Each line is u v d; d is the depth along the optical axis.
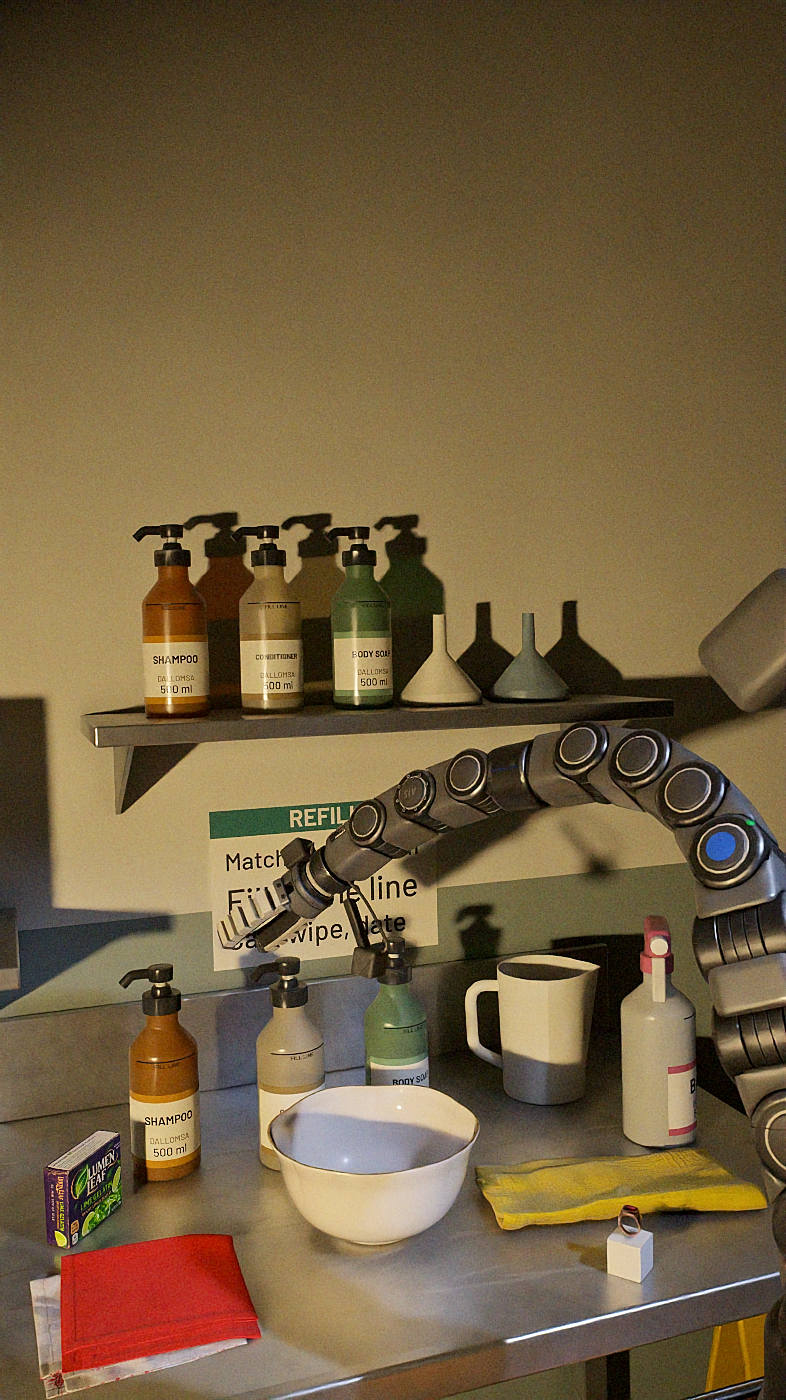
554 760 0.886
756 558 1.651
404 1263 0.995
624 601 1.580
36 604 1.321
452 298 1.480
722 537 1.630
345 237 1.430
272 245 1.399
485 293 1.495
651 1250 0.977
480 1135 1.248
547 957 1.415
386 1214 0.981
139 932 1.374
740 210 1.621
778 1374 0.688
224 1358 0.870
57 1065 1.330
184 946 1.392
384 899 1.472
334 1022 1.441
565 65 1.523
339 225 1.427
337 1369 0.853
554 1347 0.897
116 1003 1.368
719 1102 1.320
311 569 1.430
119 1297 0.938
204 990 1.403
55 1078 1.329
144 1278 0.965
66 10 1.311
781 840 1.682
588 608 1.562
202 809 1.394
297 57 1.402
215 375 1.381
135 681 1.362
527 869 1.545
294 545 1.421
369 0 1.430
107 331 1.338
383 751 1.470
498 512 1.512
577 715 1.312
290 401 1.413
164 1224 1.073
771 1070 0.687
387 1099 1.153
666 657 1.606
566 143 1.527
